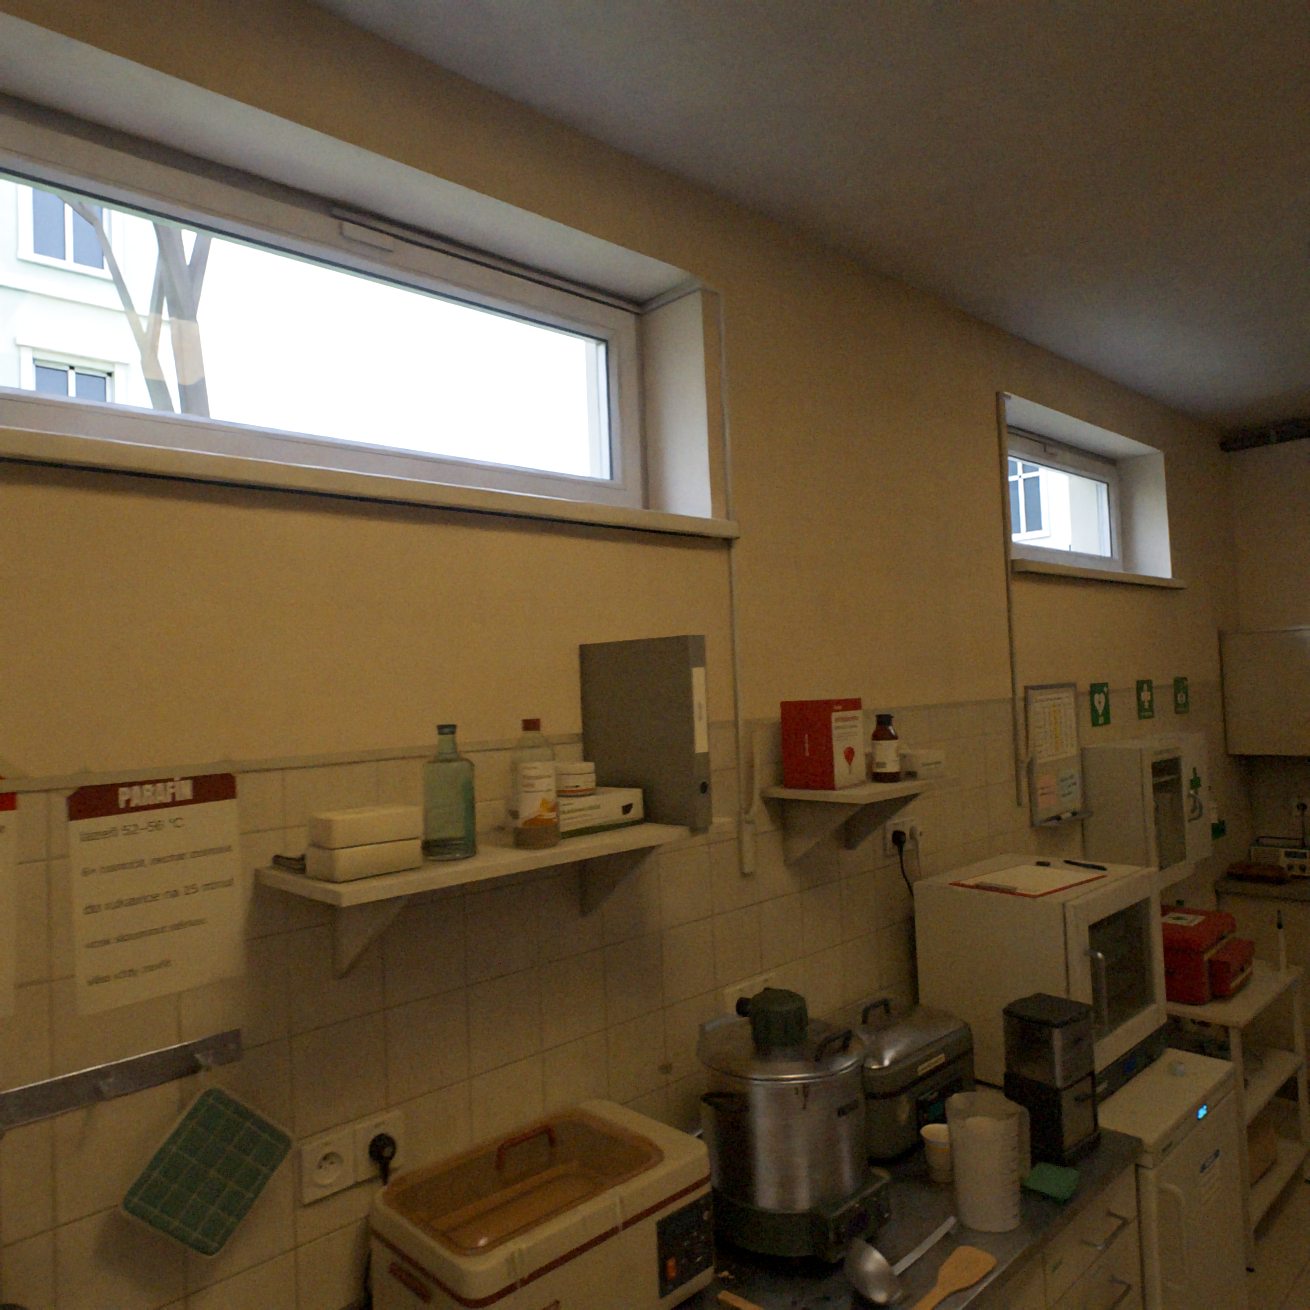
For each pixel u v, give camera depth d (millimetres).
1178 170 2141
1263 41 1706
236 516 1398
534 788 1448
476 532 1679
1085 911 2162
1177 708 3973
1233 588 4600
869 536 2512
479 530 1684
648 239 2011
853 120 1898
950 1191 1799
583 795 1595
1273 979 3289
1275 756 4528
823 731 2060
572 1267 1339
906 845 2533
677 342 2169
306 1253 1408
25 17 1248
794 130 1924
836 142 1974
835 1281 1545
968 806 2783
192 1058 1313
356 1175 1457
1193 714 4122
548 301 2038
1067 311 2961
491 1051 1642
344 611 1504
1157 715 3835
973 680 2843
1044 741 3106
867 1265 1467
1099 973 2120
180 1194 1248
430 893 1579
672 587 2003
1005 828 2927
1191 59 1749
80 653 1251
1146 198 2264
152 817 1297
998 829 2897
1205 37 1689
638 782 1701
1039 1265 1683
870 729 2466
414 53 1647
